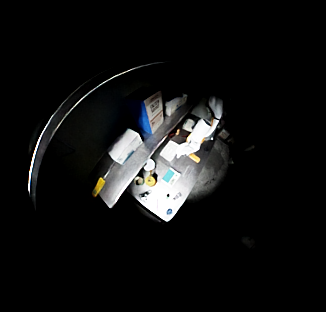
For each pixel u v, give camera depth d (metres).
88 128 0.236
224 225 1.150
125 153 0.325
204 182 1.580
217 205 1.367
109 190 0.314
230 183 1.512
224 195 1.429
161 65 0.291
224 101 0.340
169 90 0.533
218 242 0.978
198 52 0.182
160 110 0.346
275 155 0.816
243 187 1.425
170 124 0.431
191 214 1.356
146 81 0.323
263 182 1.205
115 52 0.053
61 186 0.171
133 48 0.080
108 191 0.312
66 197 0.202
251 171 1.545
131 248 1.037
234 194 1.401
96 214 0.519
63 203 0.177
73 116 0.148
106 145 0.377
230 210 1.272
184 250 1.011
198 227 1.227
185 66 0.424
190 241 1.104
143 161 0.360
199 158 0.836
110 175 0.340
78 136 0.207
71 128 0.162
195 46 0.145
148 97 0.231
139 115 0.315
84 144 0.251
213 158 1.762
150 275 0.467
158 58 0.089
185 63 0.391
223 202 1.373
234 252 0.405
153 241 1.146
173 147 0.889
